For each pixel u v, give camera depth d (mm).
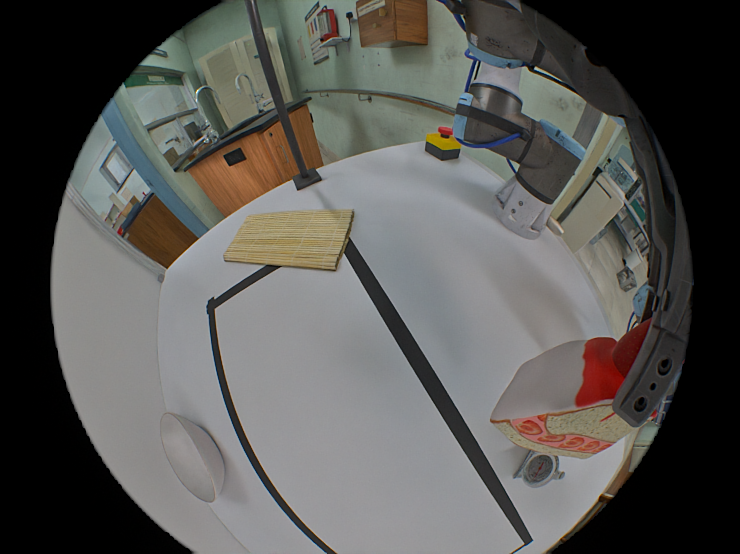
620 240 1151
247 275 260
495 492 94
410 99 417
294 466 140
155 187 412
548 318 193
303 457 147
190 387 179
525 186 199
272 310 232
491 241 255
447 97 358
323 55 563
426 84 370
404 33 162
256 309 234
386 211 291
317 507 108
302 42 520
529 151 144
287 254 256
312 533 77
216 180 620
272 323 224
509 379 169
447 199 299
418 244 259
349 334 213
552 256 236
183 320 234
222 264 278
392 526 89
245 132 424
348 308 226
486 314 209
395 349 202
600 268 997
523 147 145
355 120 943
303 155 836
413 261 248
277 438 158
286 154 672
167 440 87
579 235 888
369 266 249
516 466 108
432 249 254
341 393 184
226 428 156
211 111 960
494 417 68
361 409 175
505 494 86
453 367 187
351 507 111
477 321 206
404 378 187
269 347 210
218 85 637
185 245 905
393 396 179
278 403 179
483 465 123
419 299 225
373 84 557
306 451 151
